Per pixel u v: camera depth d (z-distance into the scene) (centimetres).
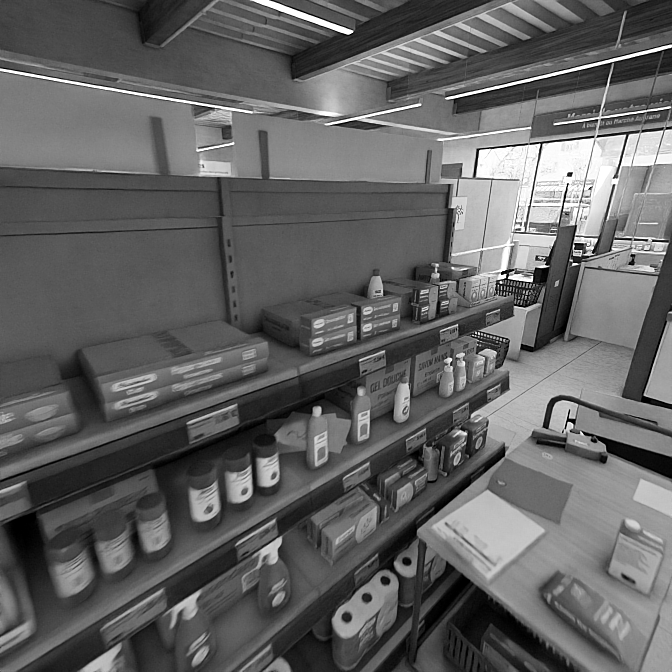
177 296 118.7
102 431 77.7
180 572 93.1
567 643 94.9
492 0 364.3
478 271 668.6
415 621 137.5
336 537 134.4
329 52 529.7
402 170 187.0
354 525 140.1
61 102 101.1
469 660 138.0
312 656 151.3
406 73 687.7
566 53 506.7
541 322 461.9
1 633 76.9
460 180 608.2
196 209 127.5
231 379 99.9
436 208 209.2
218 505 103.5
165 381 88.4
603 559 116.1
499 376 186.2
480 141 938.1
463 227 646.3
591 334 486.1
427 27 417.2
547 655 147.6
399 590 166.5
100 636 83.6
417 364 164.6
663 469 173.0
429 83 657.3
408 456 193.3
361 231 161.3
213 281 124.9
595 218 1029.2
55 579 83.0
